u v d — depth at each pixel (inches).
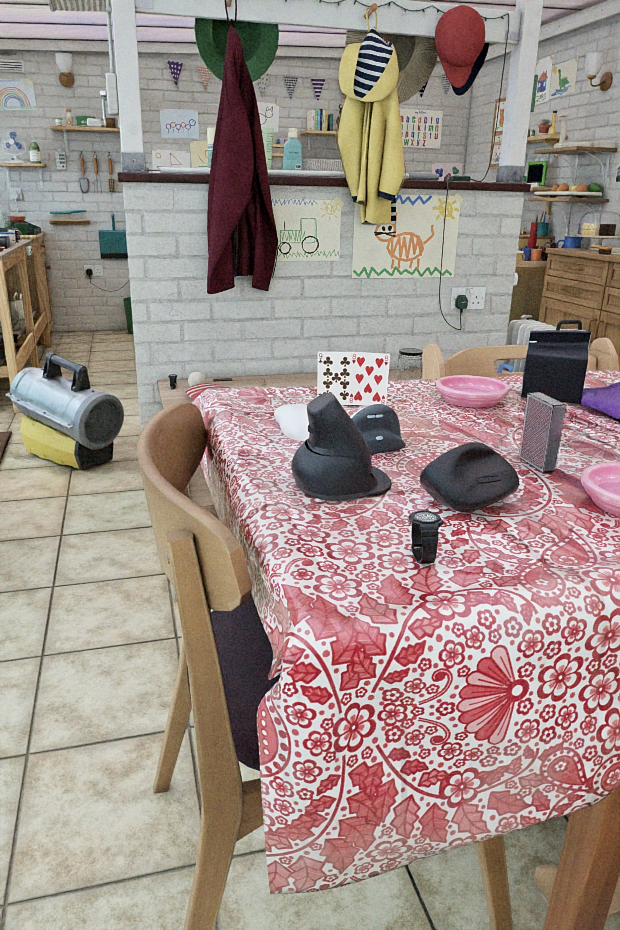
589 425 41.60
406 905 43.09
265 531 27.29
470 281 104.30
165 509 27.75
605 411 43.34
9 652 66.39
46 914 42.04
